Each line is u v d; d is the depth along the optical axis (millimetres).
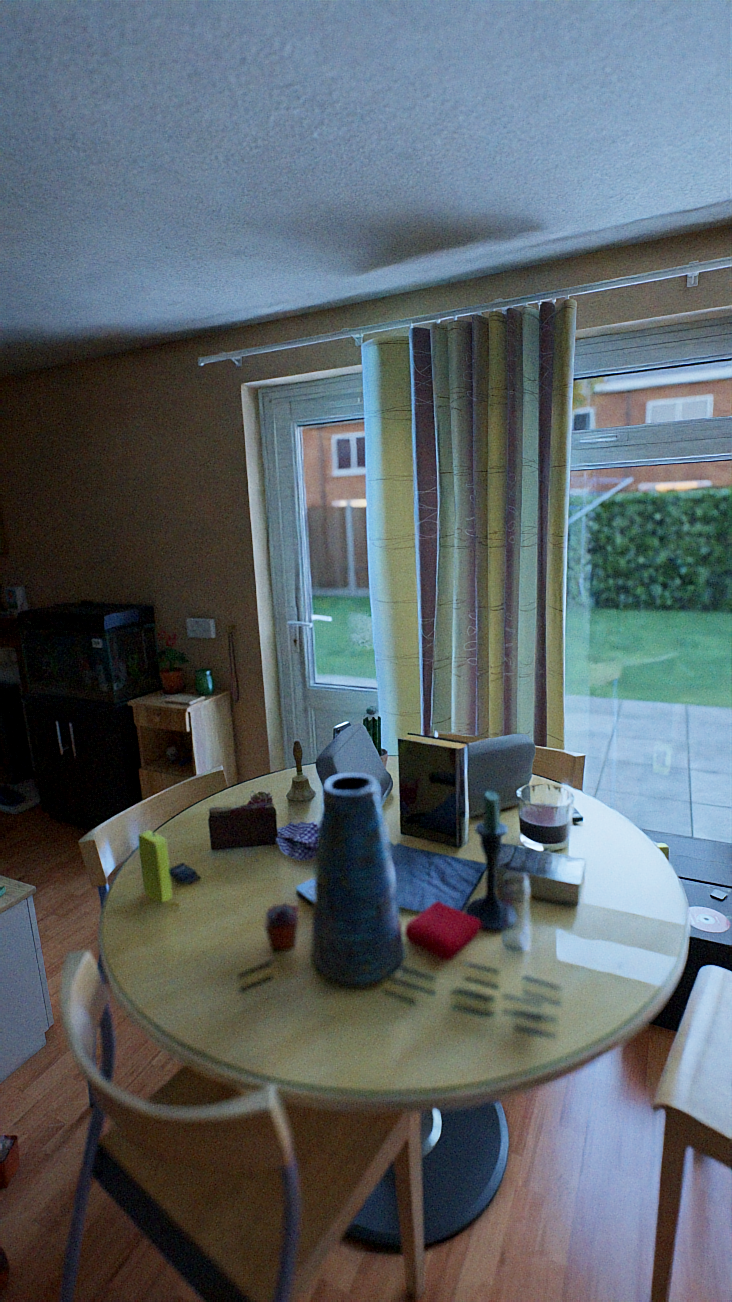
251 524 2757
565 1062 859
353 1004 976
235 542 2815
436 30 1052
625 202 1664
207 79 1145
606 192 1608
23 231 1693
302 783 1691
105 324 2481
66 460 3165
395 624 2433
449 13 1017
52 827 3223
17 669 3653
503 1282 1236
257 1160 785
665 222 1790
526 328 1914
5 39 1034
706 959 1731
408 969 990
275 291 2201
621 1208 1359
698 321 1998
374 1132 1063
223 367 2654
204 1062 882
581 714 4690
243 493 2742
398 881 1288
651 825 3001
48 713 3082
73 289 2111
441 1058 873
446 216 1703
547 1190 1401
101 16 996
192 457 2821
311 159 1410
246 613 2870
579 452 2237
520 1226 1333
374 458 2303
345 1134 1065
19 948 1759
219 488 2792
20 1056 1782
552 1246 1294
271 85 1168
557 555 2043
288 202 1595
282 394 2703
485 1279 1242
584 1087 1649
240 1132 764
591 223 1778
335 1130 1074
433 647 2354
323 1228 937
